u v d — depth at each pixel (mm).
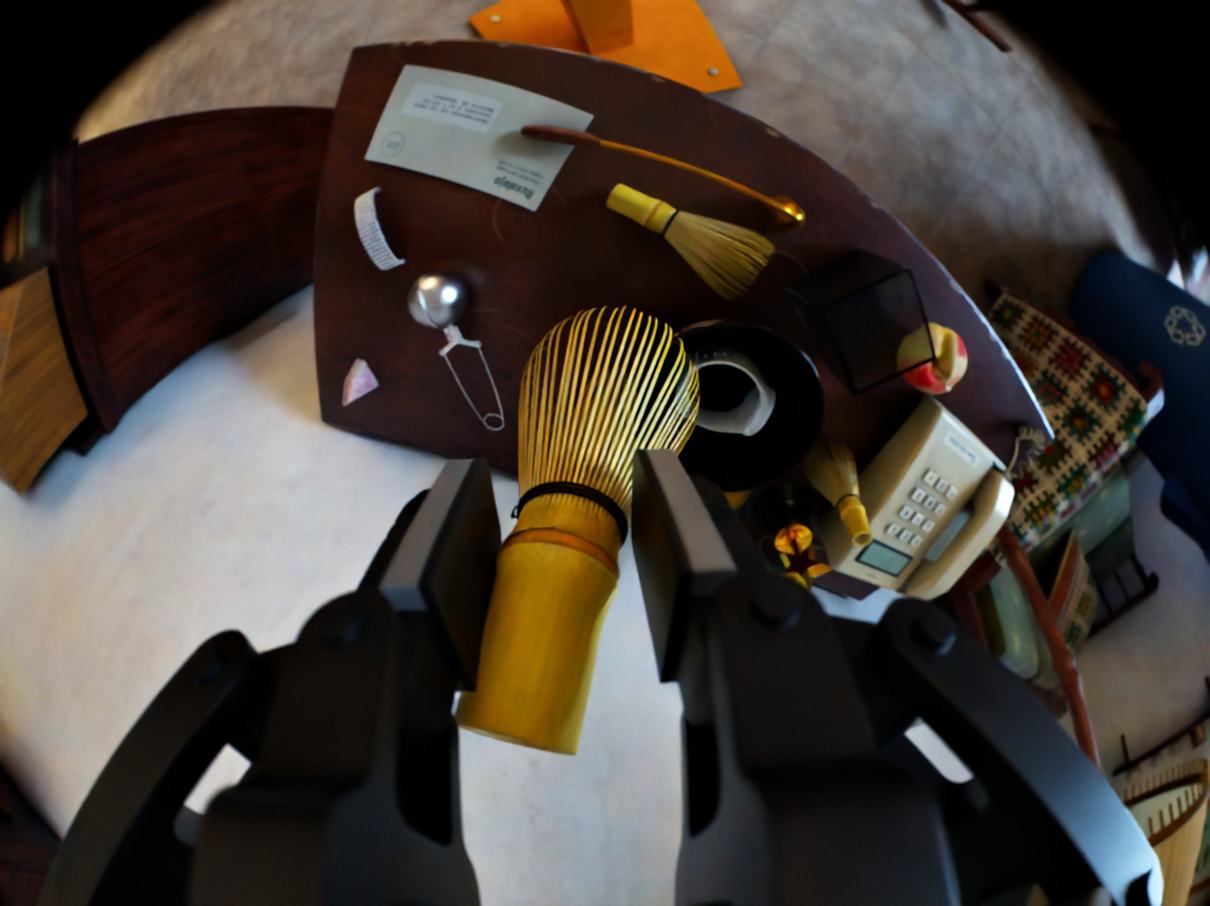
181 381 328
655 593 57
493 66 105
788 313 255
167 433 285
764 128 135
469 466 63
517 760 285
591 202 203
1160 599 459
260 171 232
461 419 374
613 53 313
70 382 126
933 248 535
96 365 154
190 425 306
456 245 230
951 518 327
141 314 197
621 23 204
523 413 94
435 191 190
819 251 206
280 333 459
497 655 57
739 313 264
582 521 71
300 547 305
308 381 421
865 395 299
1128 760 422
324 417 368
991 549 565
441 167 172
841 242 194
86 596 160
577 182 190
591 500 75
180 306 263
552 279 257
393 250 227
